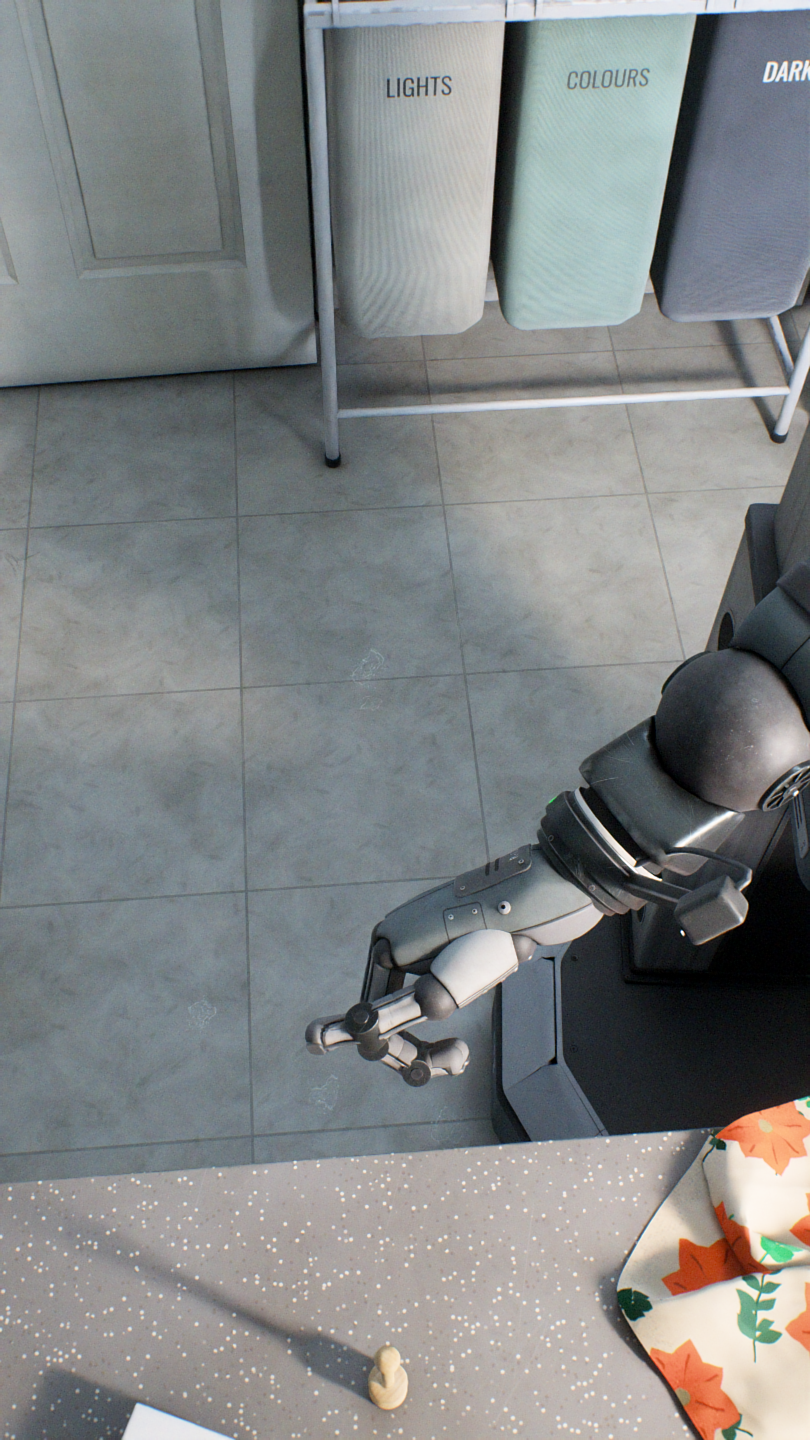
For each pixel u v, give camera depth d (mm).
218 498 2293
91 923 1888
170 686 2095
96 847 1950
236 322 2355
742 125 1881
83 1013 1820
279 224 2201
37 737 2045
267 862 1939
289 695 2087
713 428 2383
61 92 1978
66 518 2269
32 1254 791
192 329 2357
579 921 660
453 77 1792
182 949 1869
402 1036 700
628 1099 1504
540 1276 786
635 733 667
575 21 1742
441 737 2049
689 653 2132
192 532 2254
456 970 651
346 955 1865
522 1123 1553
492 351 2480
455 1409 750
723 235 2028
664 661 2124
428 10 1683
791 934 1473
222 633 2147
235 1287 782
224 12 1906
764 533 1070
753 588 1058
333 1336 769
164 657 2123
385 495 2299
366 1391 754
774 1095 1507
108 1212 804
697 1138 828
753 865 1346
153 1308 776
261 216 2185
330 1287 783
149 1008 1824
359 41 1741
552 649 2135
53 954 1864
